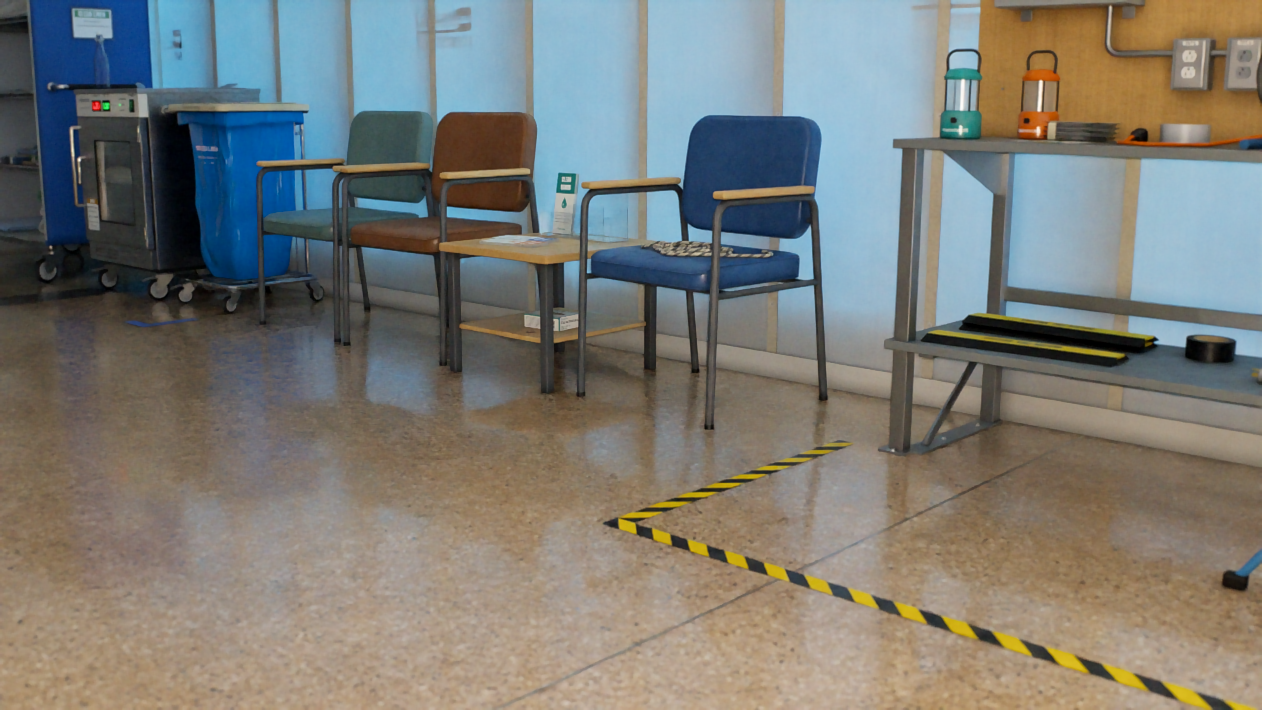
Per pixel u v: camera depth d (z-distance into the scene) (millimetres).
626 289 4617
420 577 2439
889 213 3831
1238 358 3067
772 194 3566
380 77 5419
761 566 2503
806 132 3735
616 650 2120
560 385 4088
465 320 5254
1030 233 3533
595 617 2255
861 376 3976
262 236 5104
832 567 2502
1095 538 2669
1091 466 3200
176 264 5756
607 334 4706
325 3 5613
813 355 4097
